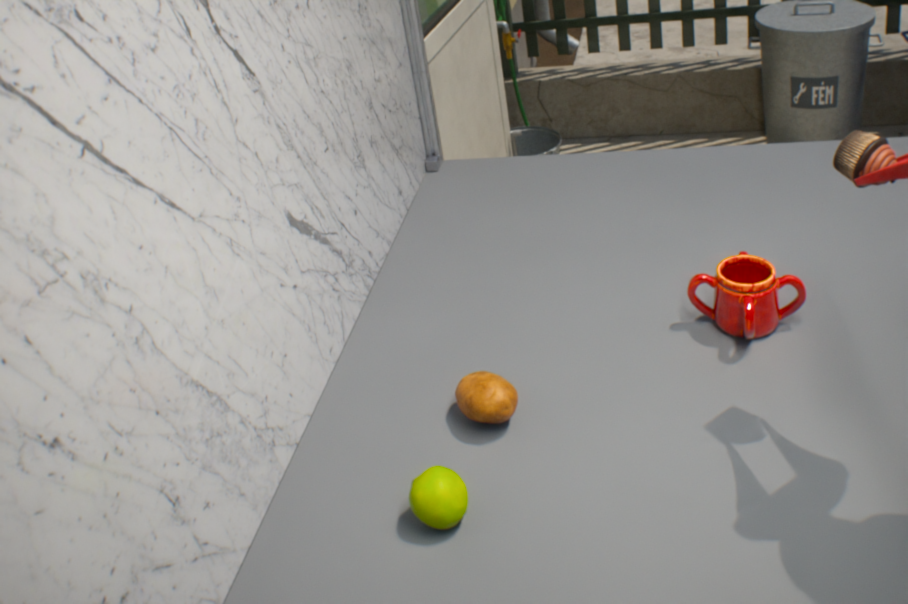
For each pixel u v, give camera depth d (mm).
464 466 1135
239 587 1010
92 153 809
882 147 1004
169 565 893
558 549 999
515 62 3723
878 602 889
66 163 773
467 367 1318
